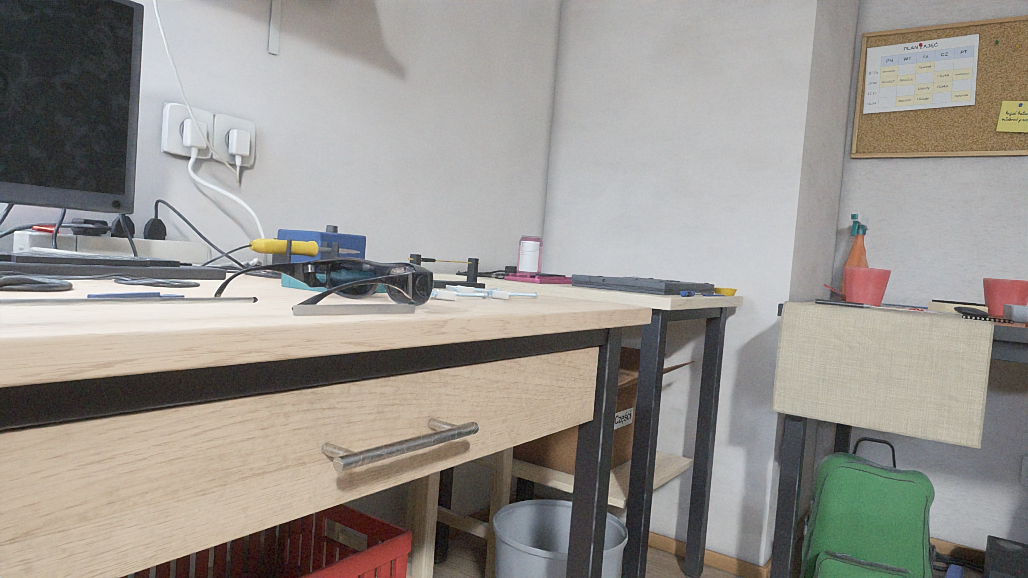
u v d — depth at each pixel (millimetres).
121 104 915
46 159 848
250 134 1230
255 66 1268
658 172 1934
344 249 1103
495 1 1845
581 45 2078
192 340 406
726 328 1821
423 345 579
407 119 1609
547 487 2137
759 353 1772
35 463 378
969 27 2009
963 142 2016
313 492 543
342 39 1430
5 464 366
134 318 432
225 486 477
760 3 1776
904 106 2099
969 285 2014
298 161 1366
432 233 1718
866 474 1524
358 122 1486
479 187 1860
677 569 1796
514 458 1664
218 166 1225
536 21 2014
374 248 1558
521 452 1652
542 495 2148
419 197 1667
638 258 1967
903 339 1334
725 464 1821
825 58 1838
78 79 869
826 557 1493
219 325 430
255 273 986
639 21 1970
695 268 1871
